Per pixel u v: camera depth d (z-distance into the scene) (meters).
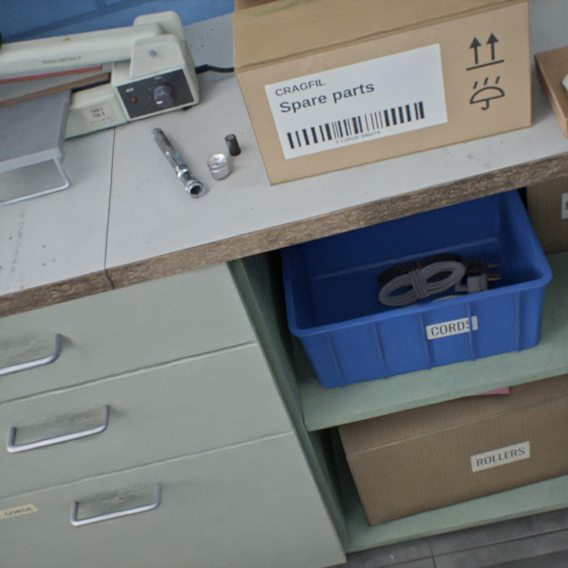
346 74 0.823
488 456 1.369
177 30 1.051
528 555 1.465
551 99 0.876
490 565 1.468
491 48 0.812
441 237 1.341
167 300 0.946
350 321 1.104
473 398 1.322
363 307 1.313
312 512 1.317
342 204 0.870
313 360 1.166
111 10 1.207
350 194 0.878
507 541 1.492
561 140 0.857
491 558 1.476
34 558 1.325
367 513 1.439
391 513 1.451
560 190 1.206
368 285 1.344
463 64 0.823
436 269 1.279
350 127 0.869
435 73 0.828
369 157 0.898
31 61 1.018
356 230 1.320
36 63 1.020
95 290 0.910
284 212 0.884
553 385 1.305
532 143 0.865
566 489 1.438
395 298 1.293
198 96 1.060
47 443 1.049
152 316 0.962
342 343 1.140
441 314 1.110
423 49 0.808
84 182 1.012
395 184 0.872
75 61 1.024
